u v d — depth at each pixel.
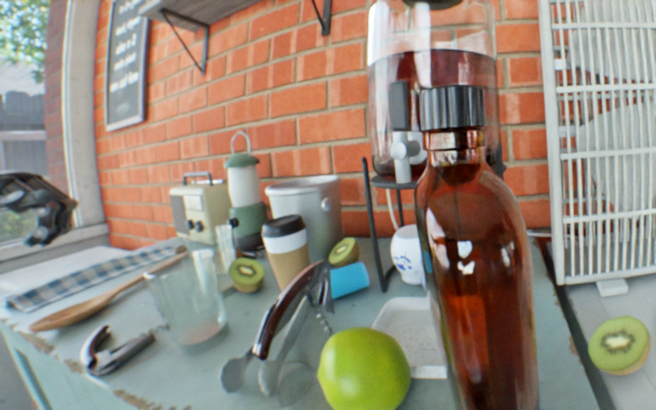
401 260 0.310
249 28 0.454
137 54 0.359
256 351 0.121
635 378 0.180
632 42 0.318
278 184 0.366
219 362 0.119
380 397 0.121
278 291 0.263
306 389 0.134
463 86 0.107
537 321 0.256
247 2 0.426
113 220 0.369
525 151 0.541
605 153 0.324
